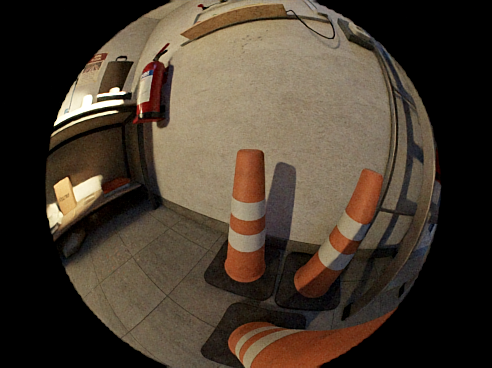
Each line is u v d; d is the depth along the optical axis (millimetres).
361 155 272
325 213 393
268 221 507
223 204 574
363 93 183
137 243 459
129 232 512
